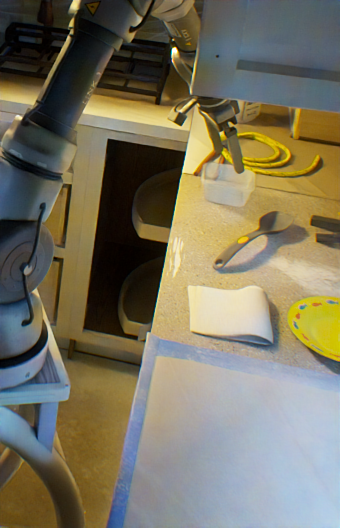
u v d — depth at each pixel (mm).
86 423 2515
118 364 2778
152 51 2564
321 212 1925
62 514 1314
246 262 1706
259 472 1183
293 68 1160
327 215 1913
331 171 2129
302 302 1552
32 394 1196
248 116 2385
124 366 2770
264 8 1133
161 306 1549
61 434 2467
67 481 1285
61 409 2565
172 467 1179
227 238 1791
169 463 1186
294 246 1776
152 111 2428
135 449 1210
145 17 1140
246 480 1168
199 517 1101
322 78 1153
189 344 1449
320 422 1282
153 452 1204
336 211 1934
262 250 1754
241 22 1141
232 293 1583
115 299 2887
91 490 2276
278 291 1615
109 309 2832
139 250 3192
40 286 2686
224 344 1454
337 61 1145
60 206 2554
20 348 1188
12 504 2216
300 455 1218
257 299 1542
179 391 1326
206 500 1129
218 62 1169
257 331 1461
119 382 2695
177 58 1483
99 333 2706
